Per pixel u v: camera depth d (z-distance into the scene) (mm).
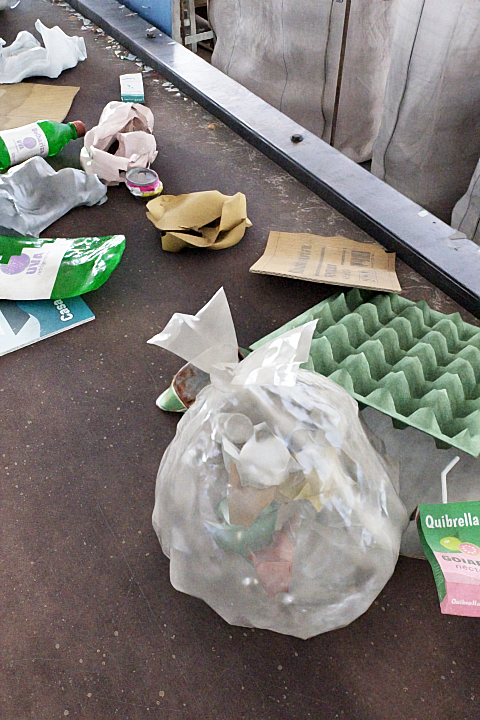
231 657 570
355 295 860
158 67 1473
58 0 1853
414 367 699
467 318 893
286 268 887
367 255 985
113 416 763
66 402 778
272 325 879
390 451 725
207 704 542
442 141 2185
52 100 1368
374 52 2438
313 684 554
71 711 538
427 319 861
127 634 583
